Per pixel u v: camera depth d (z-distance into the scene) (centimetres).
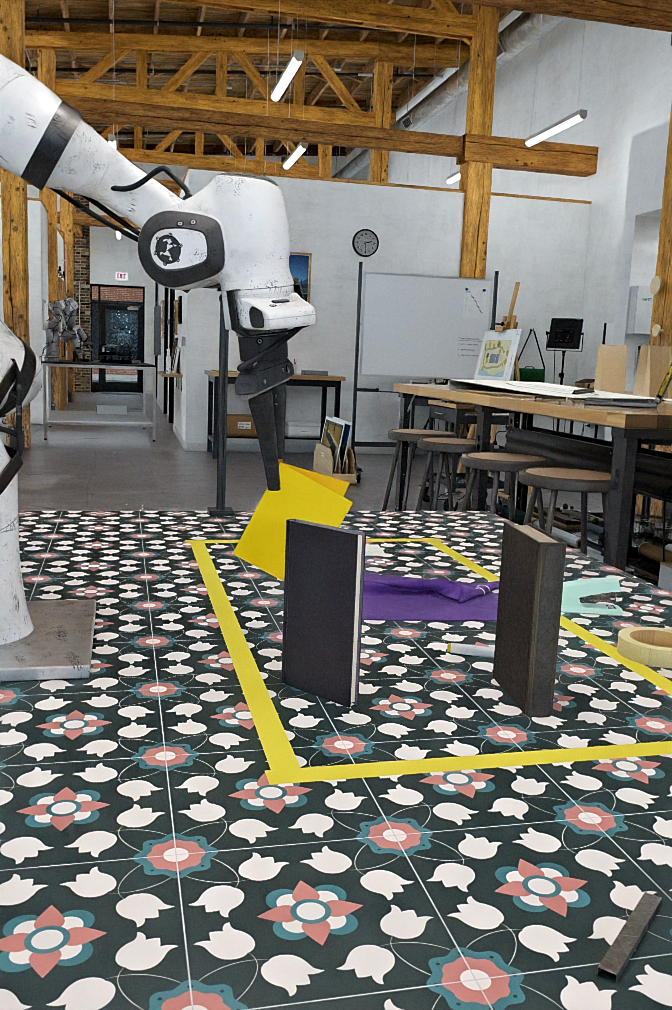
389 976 57.9
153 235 104.3
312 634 104.5
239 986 56.4
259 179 103.0
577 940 62.4
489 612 142.7
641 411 286.1
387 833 75.4
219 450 217.4
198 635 125.8
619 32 1004.4
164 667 112.5
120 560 168.2
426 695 106.8
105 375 2231.8
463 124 1469.6
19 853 70.2
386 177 1425.3
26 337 943.5
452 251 1036.4
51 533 189.7
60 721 95.1
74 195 2114.2
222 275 105.9
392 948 60.7
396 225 1016.6
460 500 727.7
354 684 102.6
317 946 60.6
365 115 1405.5
